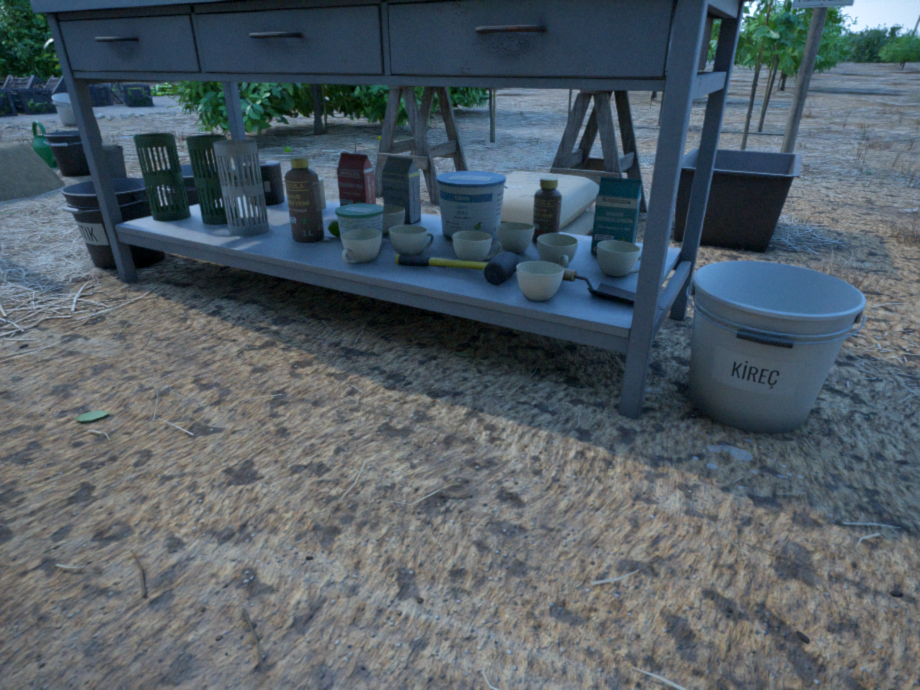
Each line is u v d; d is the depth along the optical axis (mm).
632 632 751
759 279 1261
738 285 1272
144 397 1271
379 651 728
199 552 872
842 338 1013
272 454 1088
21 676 700
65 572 839
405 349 1475
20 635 749
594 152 4432
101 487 1005
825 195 3082
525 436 1138
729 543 885
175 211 1863
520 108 8027
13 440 1132
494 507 958
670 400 1252
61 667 710
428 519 934
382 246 1612
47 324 1622
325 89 6123
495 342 1511
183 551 874
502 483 1012
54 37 1602
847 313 1002
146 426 1172
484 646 734
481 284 1341
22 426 1175
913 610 777
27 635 749
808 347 1031
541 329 1221
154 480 1022
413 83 1142
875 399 1252
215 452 1094
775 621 763
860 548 875
